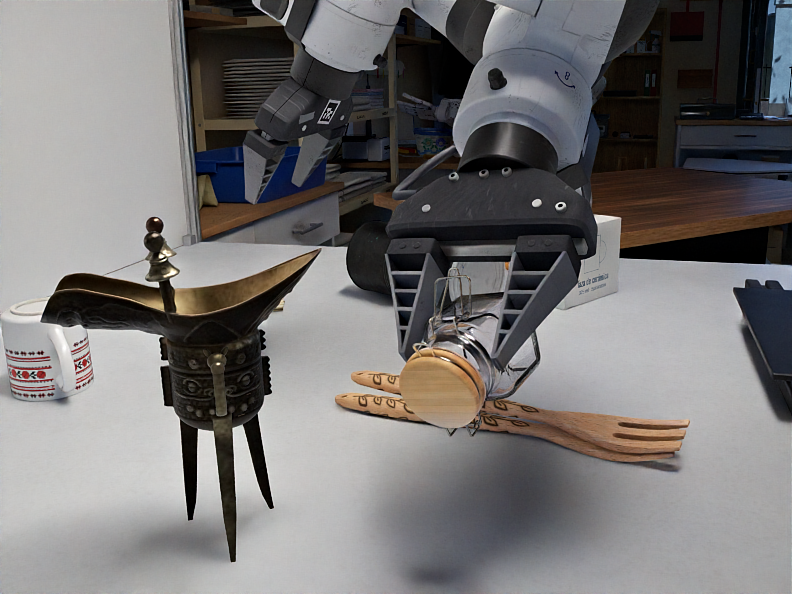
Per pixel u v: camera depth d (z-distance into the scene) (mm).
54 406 735
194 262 1329
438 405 429
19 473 605
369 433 666
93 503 560
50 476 600
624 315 977
